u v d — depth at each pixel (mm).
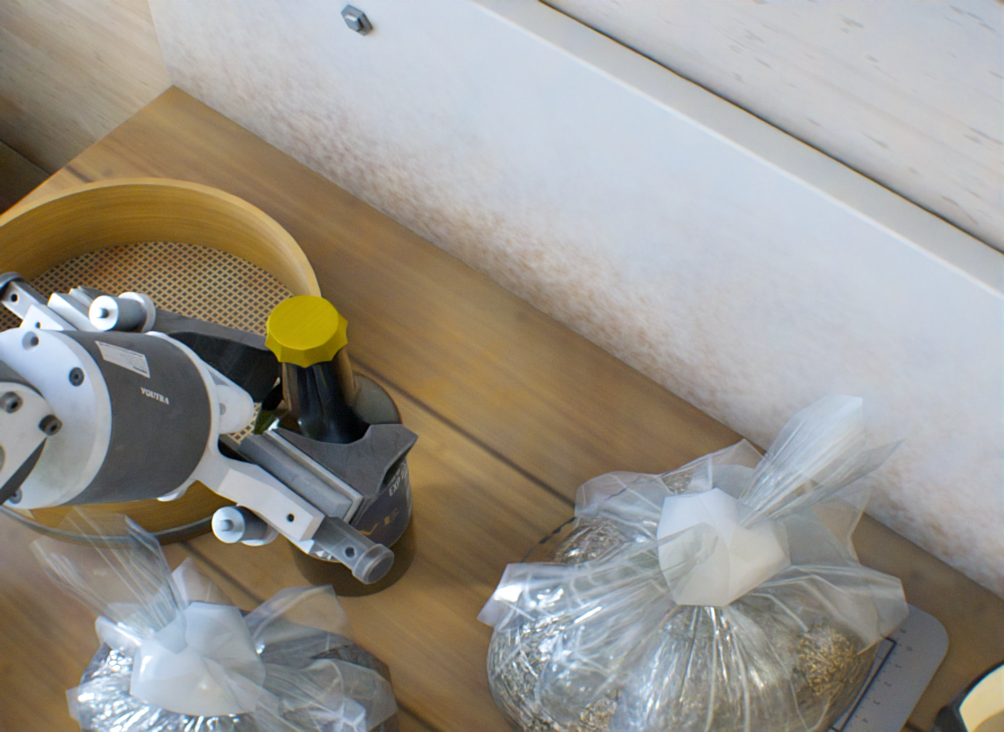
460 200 720
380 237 778
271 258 744
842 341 601
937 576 674
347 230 780
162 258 768
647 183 608
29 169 1188
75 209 738
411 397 727
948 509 641
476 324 749
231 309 751
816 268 576
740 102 566
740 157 556
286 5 688
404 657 658
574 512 694
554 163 642
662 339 694
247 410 478
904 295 552
